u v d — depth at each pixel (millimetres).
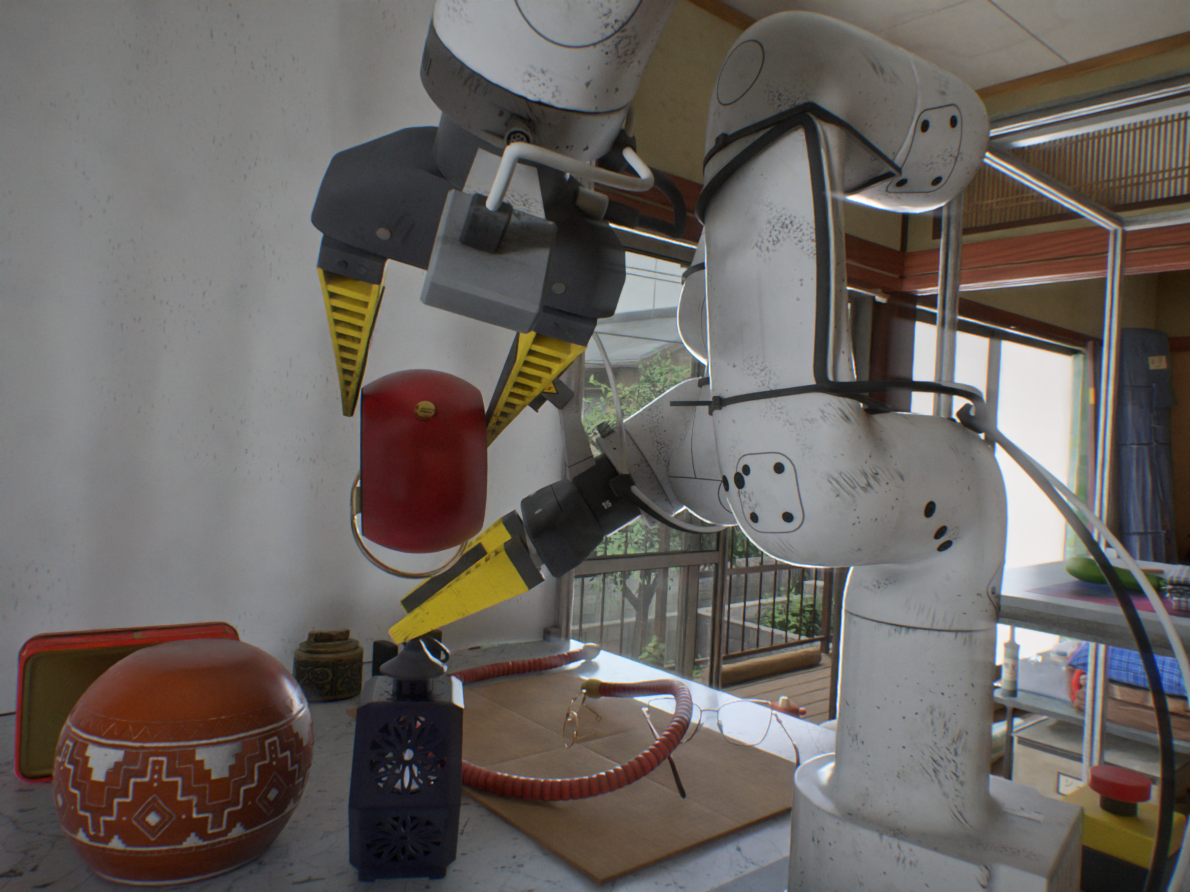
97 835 535
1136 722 2766
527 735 860
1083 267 2647
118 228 909
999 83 2864
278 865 593
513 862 614
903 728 436
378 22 1089
